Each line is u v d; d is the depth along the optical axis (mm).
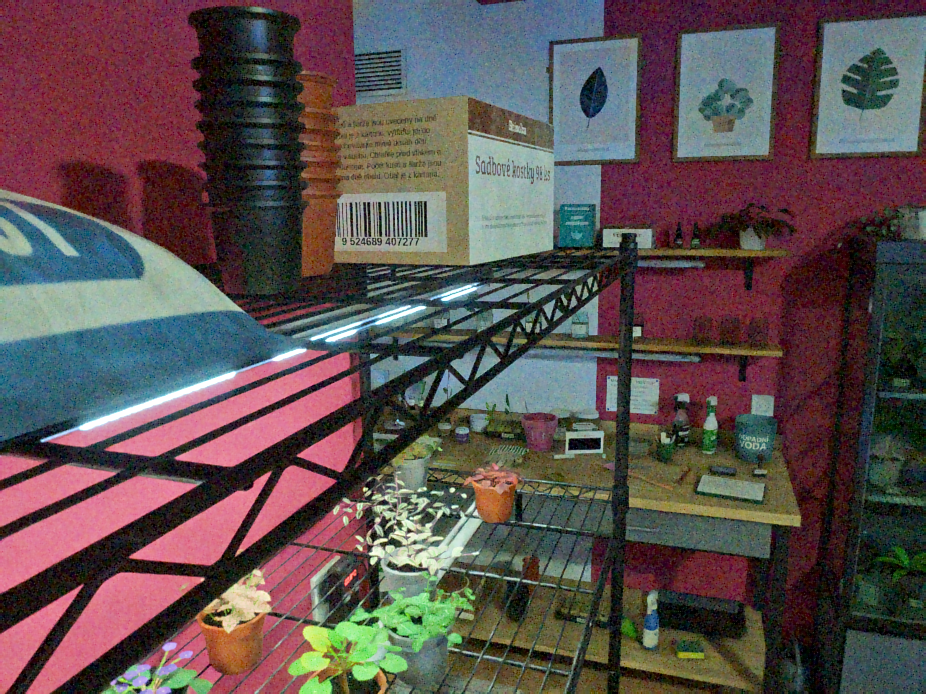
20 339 149
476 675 2797
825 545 2719
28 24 583
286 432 993
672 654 2555
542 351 2846
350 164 719
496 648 2970
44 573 108
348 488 199
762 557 2218
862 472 2245
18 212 176
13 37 571
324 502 187
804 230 2564
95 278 176
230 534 883
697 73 2568
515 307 435
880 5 2354
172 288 197
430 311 3116
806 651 2842
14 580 598
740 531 2225
